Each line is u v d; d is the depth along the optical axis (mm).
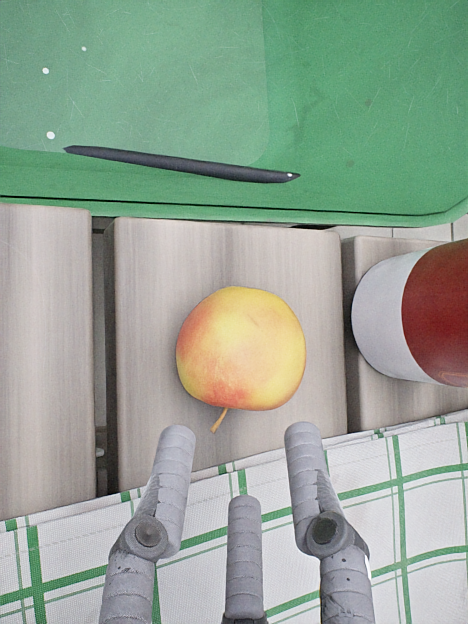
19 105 609
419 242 330
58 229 240
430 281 246
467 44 608
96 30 651
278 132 744
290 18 742
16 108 607
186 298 264
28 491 229
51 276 238
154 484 172
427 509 313
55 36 630
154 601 243
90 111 643
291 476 176
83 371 242
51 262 238
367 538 294
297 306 290
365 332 290
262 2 751
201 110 704
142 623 133
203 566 253
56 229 240
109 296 264
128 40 667
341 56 701
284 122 742
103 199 409
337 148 703
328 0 711
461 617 315
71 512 235
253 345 212
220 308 221
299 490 168
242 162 726
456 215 561
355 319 297
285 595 272
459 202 570
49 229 238
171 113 686
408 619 305
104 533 234
